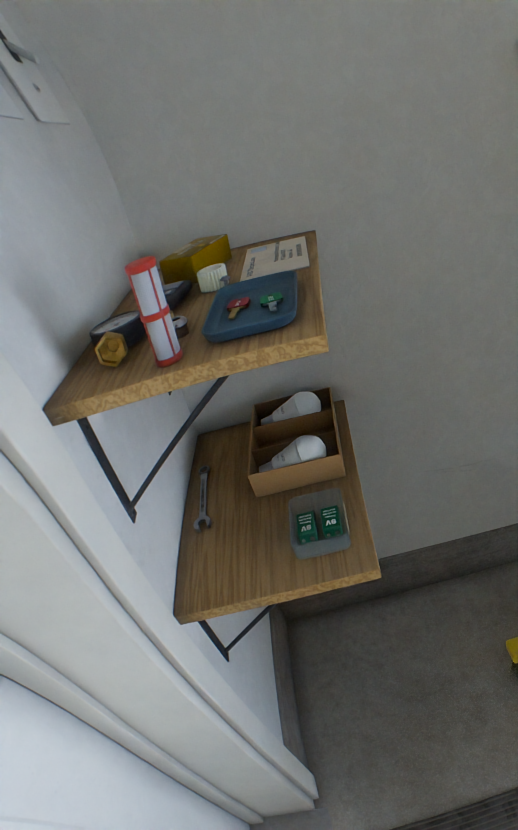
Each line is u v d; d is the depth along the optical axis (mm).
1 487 304
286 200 694
